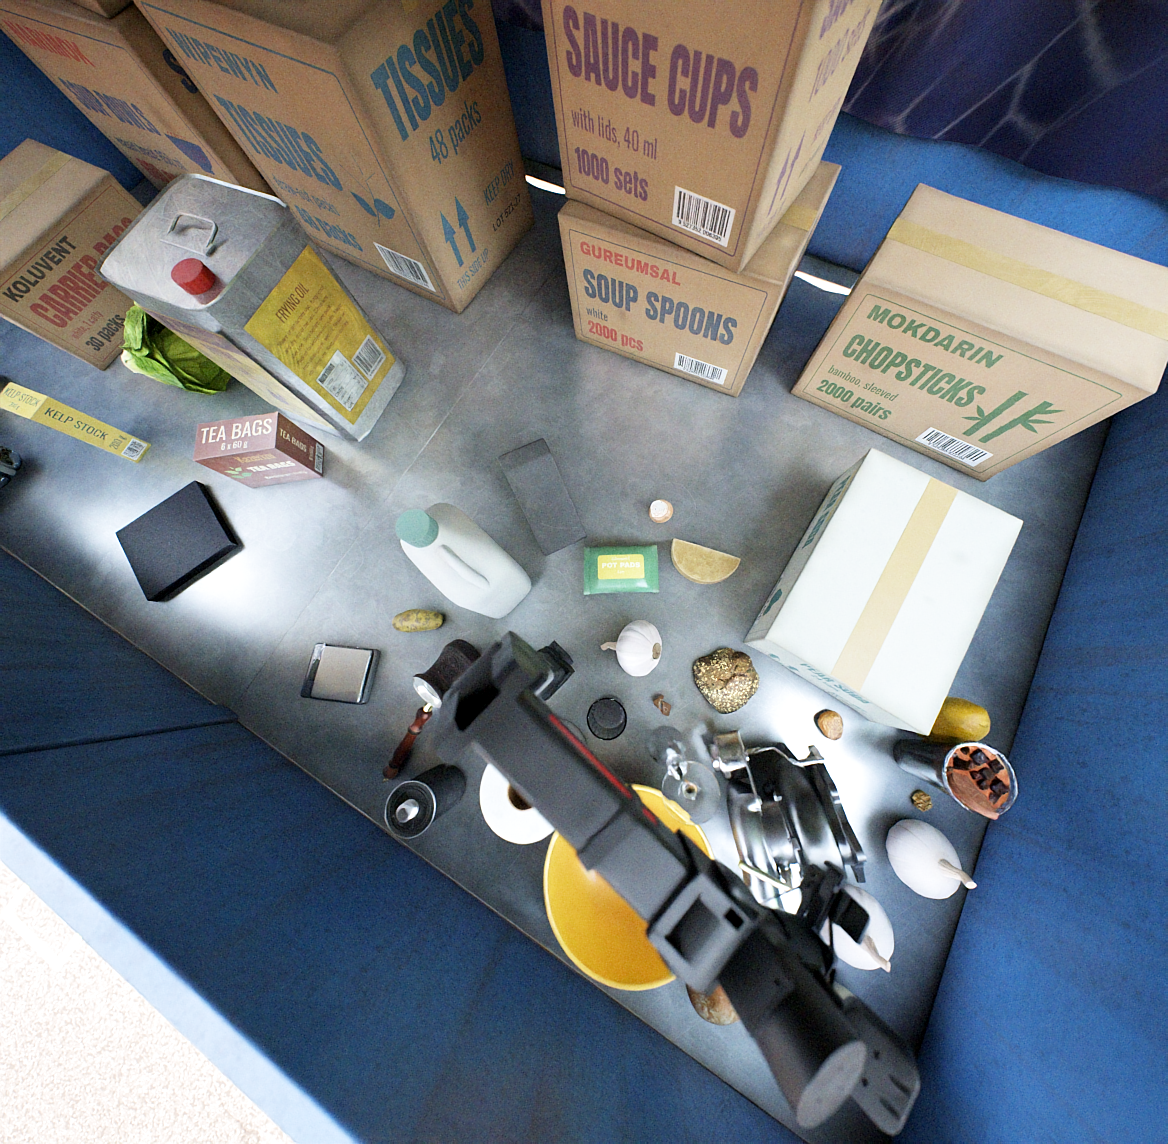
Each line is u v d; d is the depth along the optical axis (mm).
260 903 448
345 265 997
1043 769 583
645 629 646
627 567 716
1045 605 702
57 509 859
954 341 591
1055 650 654
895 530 620
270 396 786
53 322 853
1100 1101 391
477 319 931
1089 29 514
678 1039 575
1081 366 535
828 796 517
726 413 833
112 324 928
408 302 955
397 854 627
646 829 273
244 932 413
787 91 407
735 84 426
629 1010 597
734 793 563
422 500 818
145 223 592
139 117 850
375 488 831
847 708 676
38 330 840
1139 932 421
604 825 270
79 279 857
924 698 556
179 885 421
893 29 586
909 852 565
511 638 339
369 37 558
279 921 441
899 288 576
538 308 930
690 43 419
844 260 897
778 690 689
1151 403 715
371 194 736
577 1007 542
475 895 635
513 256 975
